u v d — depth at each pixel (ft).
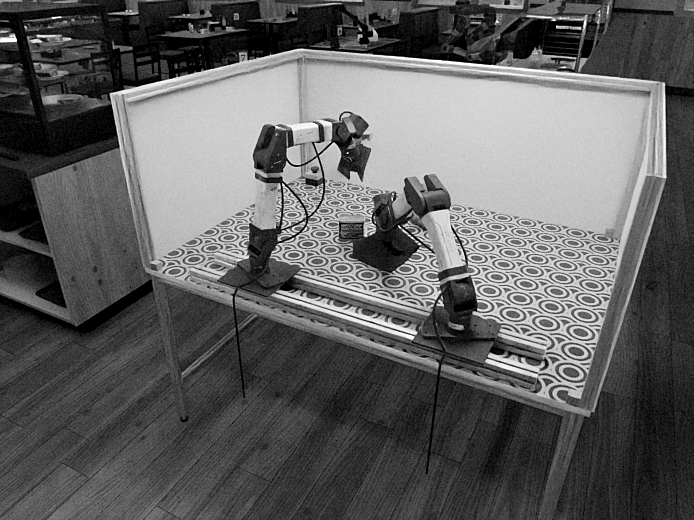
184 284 5.943
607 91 6.286
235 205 7.412
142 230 5.887
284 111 7.933
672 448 6.941
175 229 6.468
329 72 7.867
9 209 9.600
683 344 8.865
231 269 6.134
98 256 8.782
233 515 6.081
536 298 5.648
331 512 6.128
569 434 4.448
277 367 8.324
